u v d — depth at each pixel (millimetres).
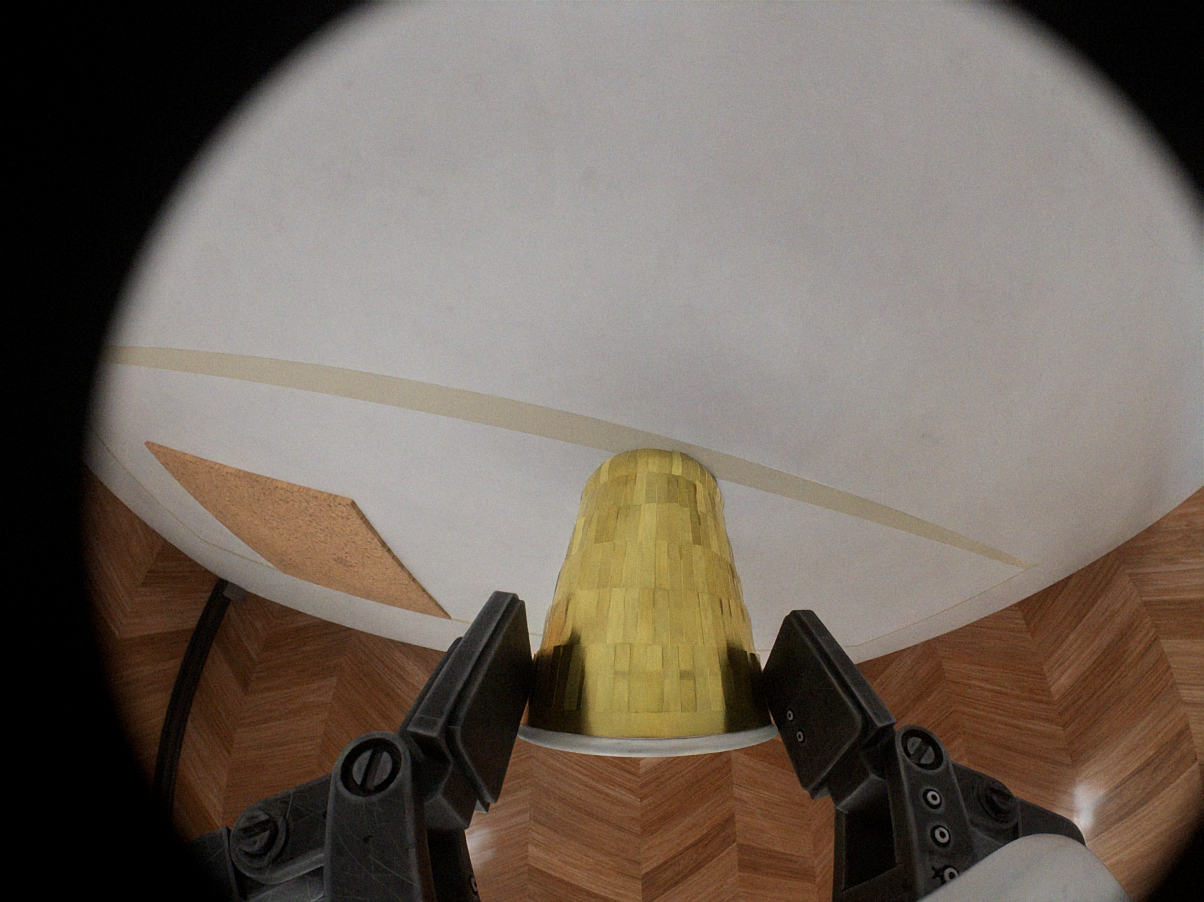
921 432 108
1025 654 427
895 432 108
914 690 654
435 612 280
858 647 557
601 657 62
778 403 99
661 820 504
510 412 96
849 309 71
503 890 310
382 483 118
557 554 178
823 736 54
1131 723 185
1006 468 125
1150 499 164
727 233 57
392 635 464
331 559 181
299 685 345
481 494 130
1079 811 194
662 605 71
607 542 84
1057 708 327
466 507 137
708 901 404
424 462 110
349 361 68
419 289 58
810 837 551
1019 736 374
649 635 66
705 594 78
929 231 51
